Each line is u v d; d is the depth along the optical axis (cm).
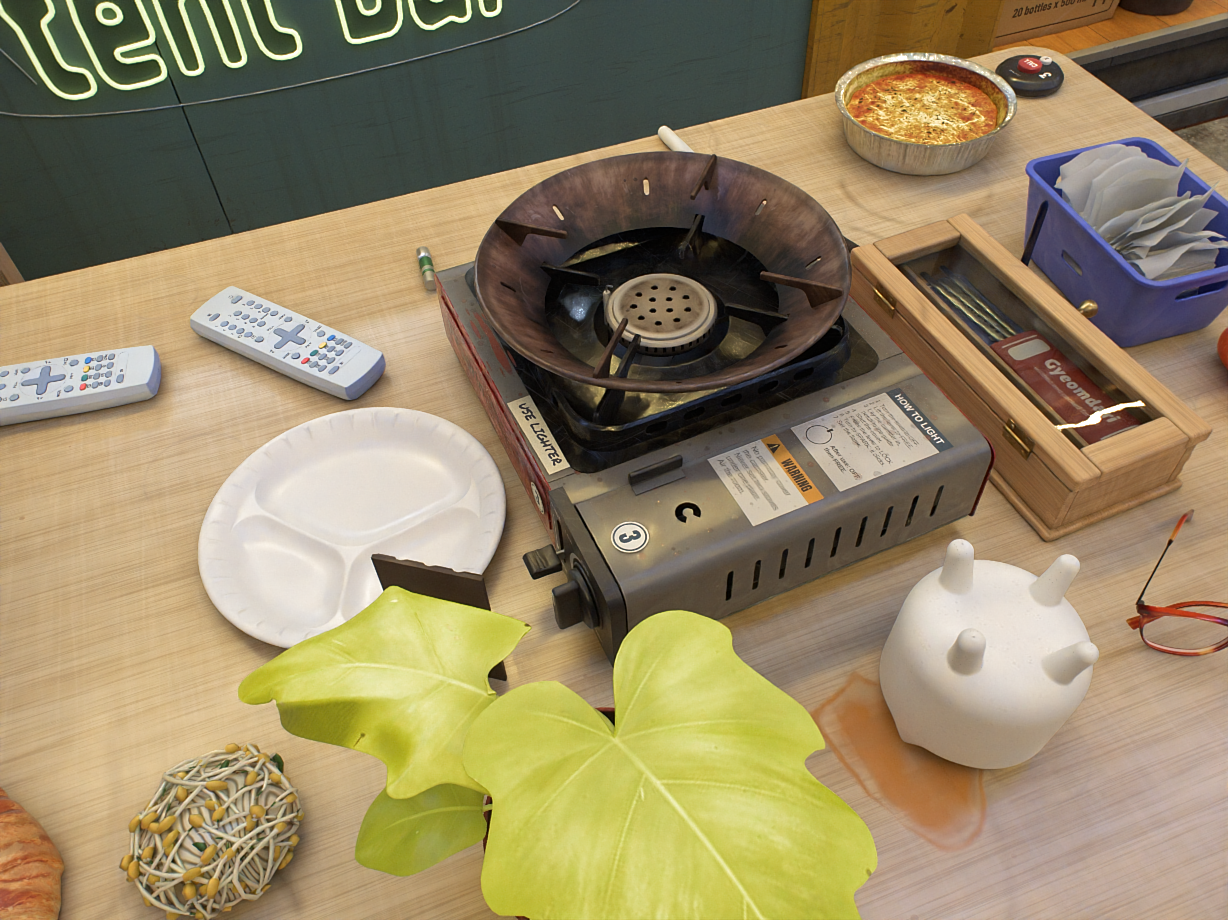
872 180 102.5
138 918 58.1
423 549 74.0
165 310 93.1
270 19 150.9
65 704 67.1
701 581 62.6
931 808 60.4
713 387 64.2
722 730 41.6
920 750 62.8
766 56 186.6
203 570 71.4
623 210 81.3
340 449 80.5
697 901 38.2
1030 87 110.3
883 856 58.7
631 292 77.3
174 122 157.6
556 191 79.7
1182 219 84.0
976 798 60.8
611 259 83.0
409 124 171.2
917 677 58.2
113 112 153.1
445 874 58.9
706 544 62.4
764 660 67.3
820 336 66.7
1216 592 69.5
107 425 83.7
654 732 41.3
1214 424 79.4
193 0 146.4
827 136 108.0
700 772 40.5
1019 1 209.2
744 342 75.9
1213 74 234.4
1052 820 59.8
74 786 63.4
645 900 38.1
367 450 80.5
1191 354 84.6
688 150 104.3
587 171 80.7
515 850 39.1
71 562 74.7
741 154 106.5
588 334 76.9
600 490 66.0
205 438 82.4
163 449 81.8
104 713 66.6
